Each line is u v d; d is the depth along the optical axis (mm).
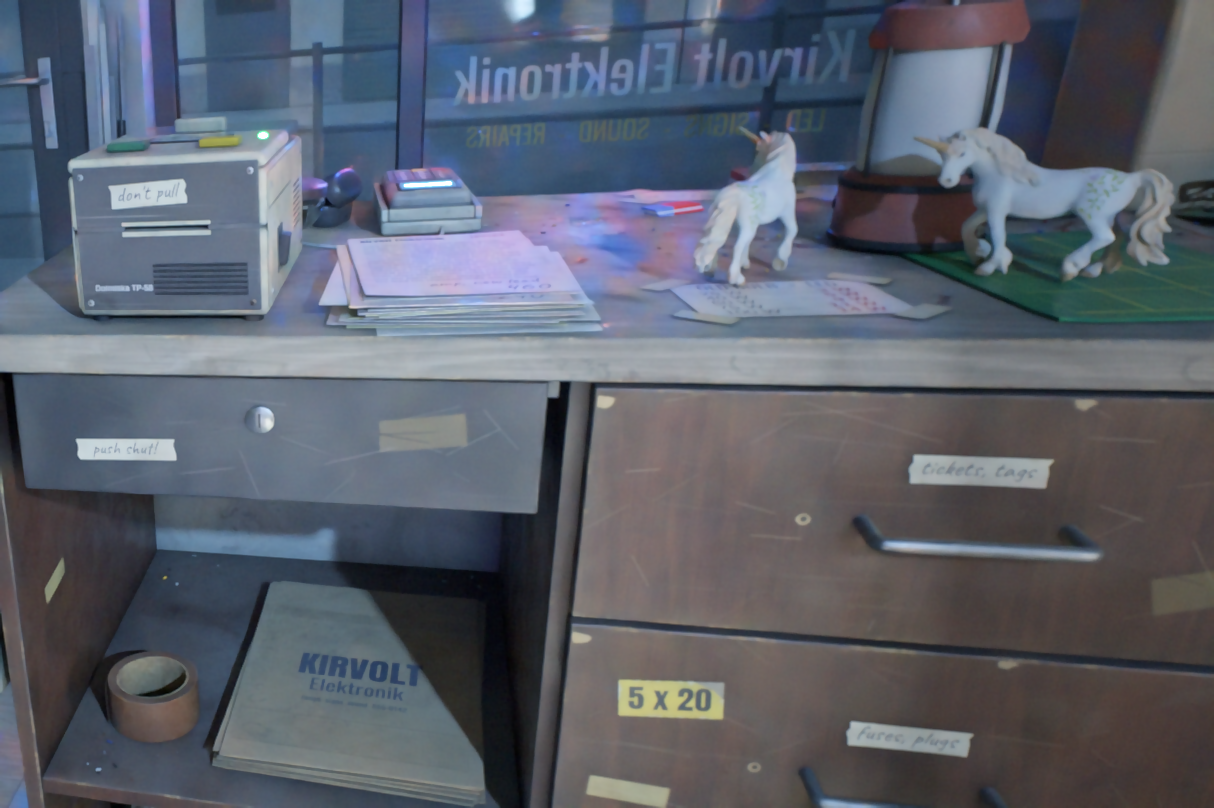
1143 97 864
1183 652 667
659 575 746
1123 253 761
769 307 720
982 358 634
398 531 1331
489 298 733
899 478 675
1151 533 646
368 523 1339
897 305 700
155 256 790
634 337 689
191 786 996
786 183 776
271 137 808
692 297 757
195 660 1189
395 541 1338
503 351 715
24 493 954
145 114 2498
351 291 783
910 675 722
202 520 1408
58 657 1062
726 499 712
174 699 1046
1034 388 634
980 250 751
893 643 725
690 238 925
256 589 1322
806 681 745
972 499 667
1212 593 649
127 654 1211
